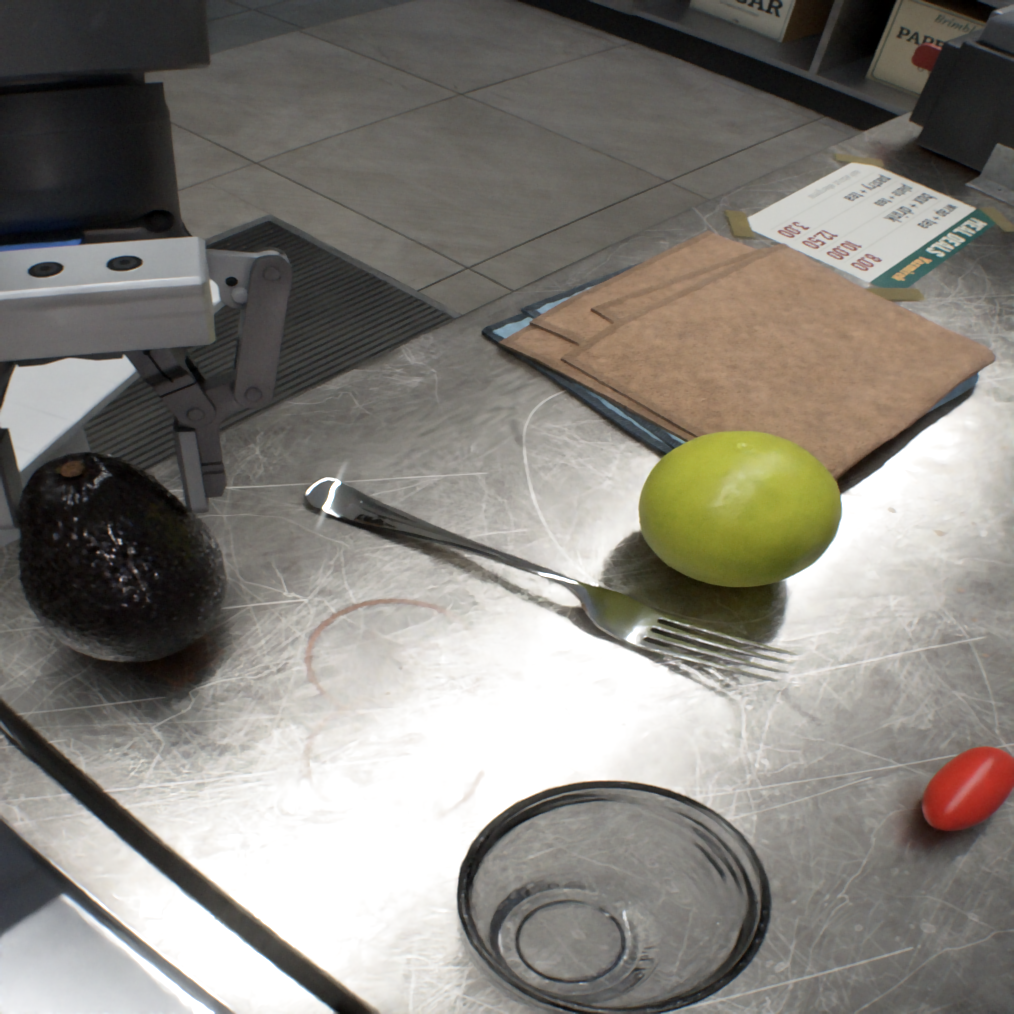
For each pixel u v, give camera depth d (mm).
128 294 259
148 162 306
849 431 510
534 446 515
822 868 384
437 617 445
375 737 406
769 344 554
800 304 581
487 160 2284
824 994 351
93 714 400
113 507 350
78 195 294
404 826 382
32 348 267
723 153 2405
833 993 351
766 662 445
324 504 475
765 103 2609
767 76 2616
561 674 432
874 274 639
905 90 2473
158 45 279
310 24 2705
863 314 581
